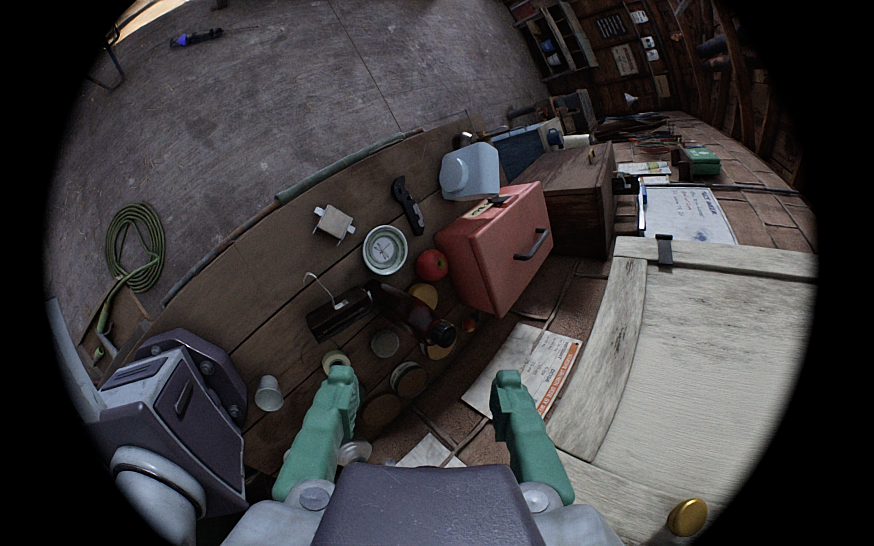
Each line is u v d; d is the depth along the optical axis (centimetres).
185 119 55.0
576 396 15.9
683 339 12.5
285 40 77.7
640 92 188.8
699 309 12.9
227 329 25.8
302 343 34.4
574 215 59.9
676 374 10.8
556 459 5.0
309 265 34.9
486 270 42.4
